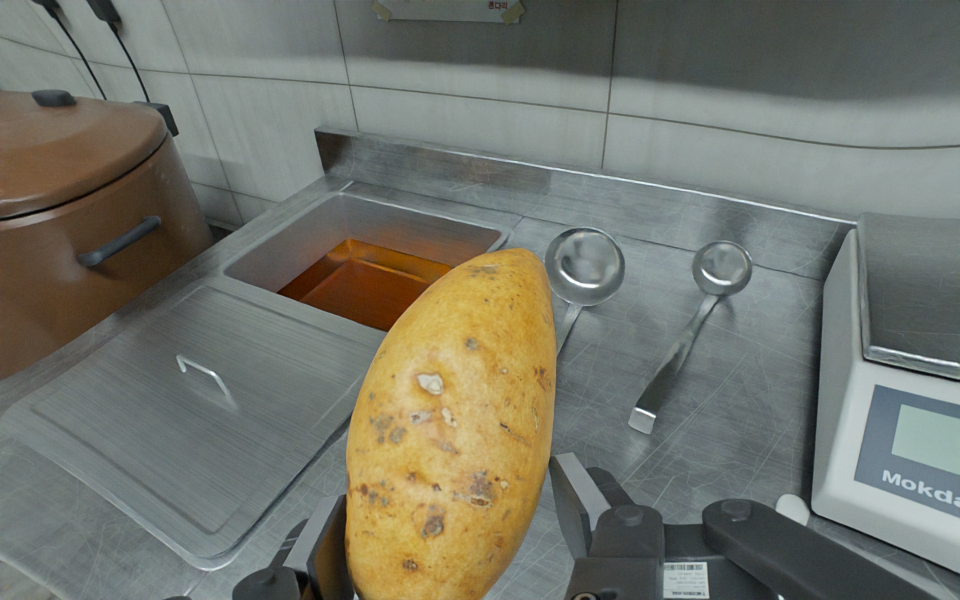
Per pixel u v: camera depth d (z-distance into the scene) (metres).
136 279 0.707
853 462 0.345
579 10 0.560
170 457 0.446
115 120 0.712
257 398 0.494
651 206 0.635
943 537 0.325
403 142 0.771
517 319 0.128
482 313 0.125
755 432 0.434
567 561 0.363
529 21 0.594
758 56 0.502
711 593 0.088
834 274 0.511
